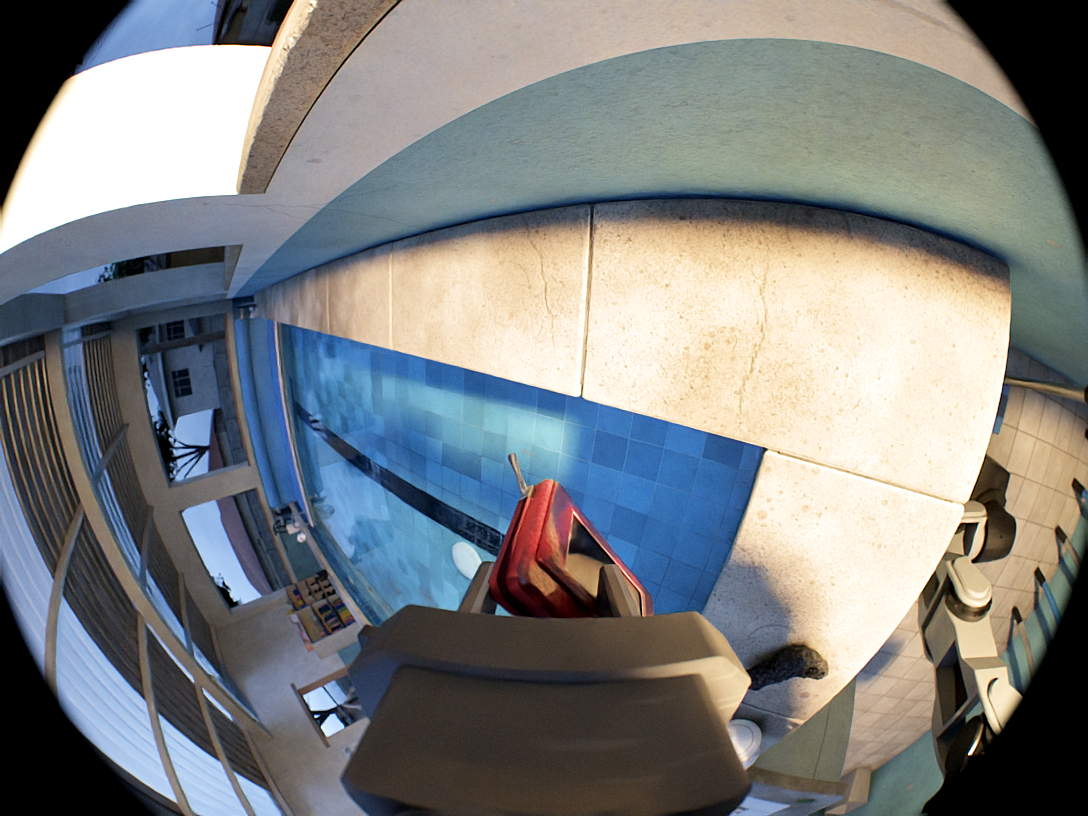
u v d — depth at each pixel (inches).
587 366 18.37
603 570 5.73
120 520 67.31
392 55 4.41
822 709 18.66
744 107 5.42
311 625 179.41
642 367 16.35
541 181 13.75
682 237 13.70
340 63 4.21
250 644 144.34
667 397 15.80
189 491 133.40
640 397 16.72
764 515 13.44
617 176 12.28
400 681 2.44
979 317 5.37
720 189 11.55
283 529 189.32
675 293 14.54
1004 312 4.18
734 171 9.42
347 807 66.39
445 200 16.90
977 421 5.96
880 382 9.31
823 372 10.95
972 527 13.87
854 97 3.13
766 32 2.69
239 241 19.13
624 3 3.04
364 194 14.36
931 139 2.51
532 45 4.53
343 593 95.34
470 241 22.26
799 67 3.20
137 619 49.12
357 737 111.70
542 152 10.44
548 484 7.17
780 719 12.61
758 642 13.92
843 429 10.66
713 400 14.37
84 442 48.54
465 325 24.12
